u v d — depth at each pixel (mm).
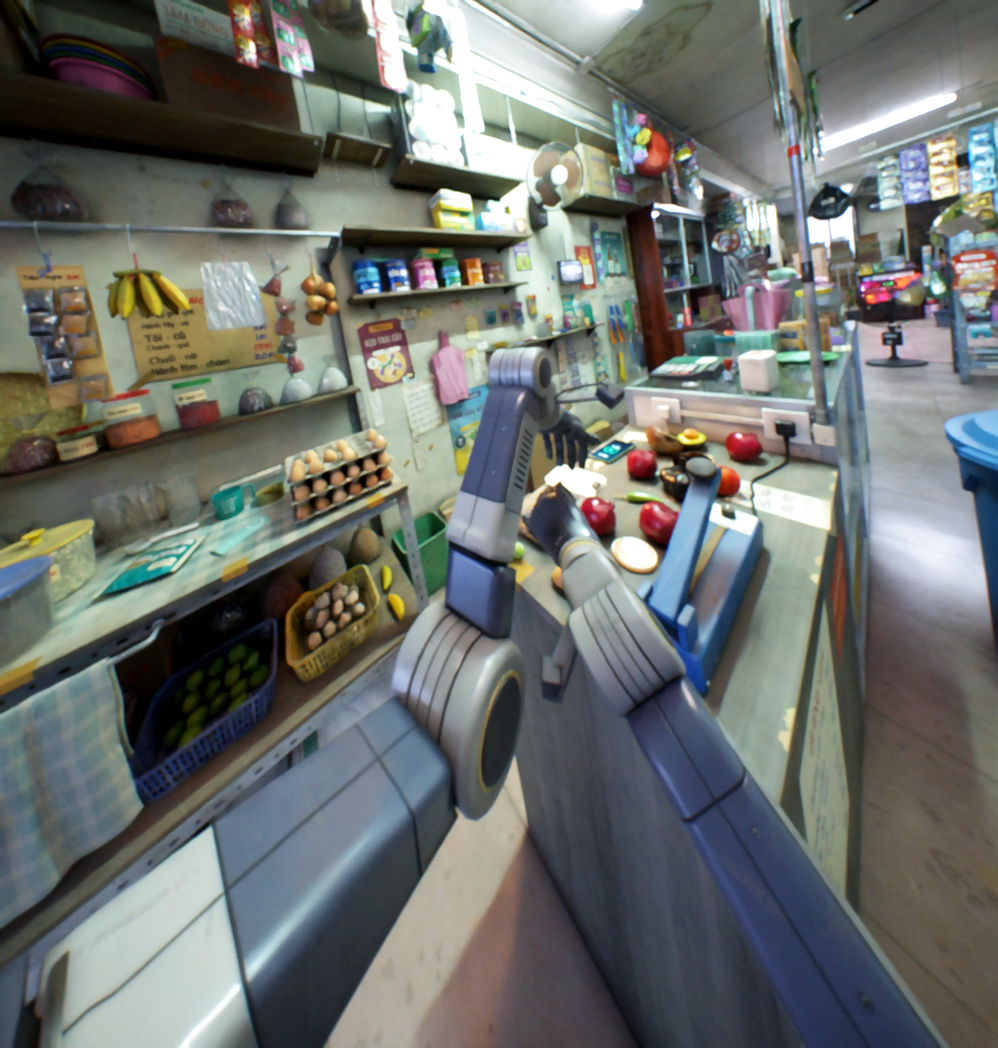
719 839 169
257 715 776
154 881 123
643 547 550
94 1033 92
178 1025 96
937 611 965
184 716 775
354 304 1418
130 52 1027
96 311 951
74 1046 90
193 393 947
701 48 2027
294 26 933
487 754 195
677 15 1750
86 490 919
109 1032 93
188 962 106
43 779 491
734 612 410
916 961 499
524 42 1714
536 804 642
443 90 1646
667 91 2402
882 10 1983
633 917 441
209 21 988
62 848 498
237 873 128
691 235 3772
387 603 1037
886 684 823
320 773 168
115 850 591
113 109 866
